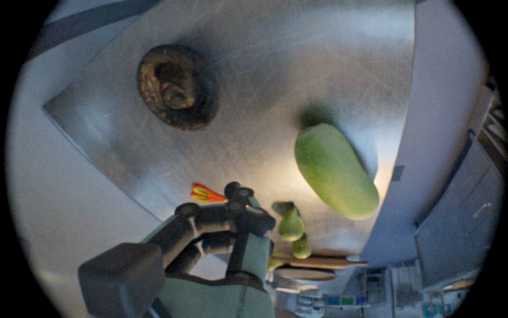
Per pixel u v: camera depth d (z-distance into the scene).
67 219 0.272
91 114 0.305
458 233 1.016
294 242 0.506
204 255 0.161
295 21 0.151
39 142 0.234
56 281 0.218
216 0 0.147
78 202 0.300
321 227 0.447
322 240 0.512
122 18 0.394
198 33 0.174
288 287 1.063
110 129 0.327
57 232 0.247
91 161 0.326
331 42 0.158
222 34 0.172
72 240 0.273
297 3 0.139
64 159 0.282
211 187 0.403
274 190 0.361
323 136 0.191
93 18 0.314
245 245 0.128
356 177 0.197
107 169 0.358
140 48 0.194
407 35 0.131
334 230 0.448
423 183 1.443
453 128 0.985
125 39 0.186
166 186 0.452
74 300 0.237
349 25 0.142
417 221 1.937
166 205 0.512
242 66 0.195
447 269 1.083
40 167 0.234
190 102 0.205
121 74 0.227
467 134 0.971
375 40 0.144
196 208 0.150
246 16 0.155
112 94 0.257
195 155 0.330
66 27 0.257
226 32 0.170
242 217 0.144
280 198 0.379
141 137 0.324
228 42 0.178
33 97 0.219
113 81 0.238
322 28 0.150
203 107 0.209
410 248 2.615
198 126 0.219
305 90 0.201
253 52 0.181
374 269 3.848
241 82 0.210
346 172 0.190
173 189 0.455
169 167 0.380
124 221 0.398
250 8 0.149
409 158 1.285
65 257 0.250
